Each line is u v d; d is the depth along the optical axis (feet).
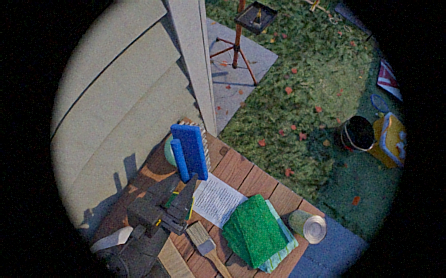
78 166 0.905
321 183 4.500
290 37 5.843
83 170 1.001
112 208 1.552
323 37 5.894
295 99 5.032
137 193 1.607
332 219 4.243
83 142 0.863
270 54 5.559
